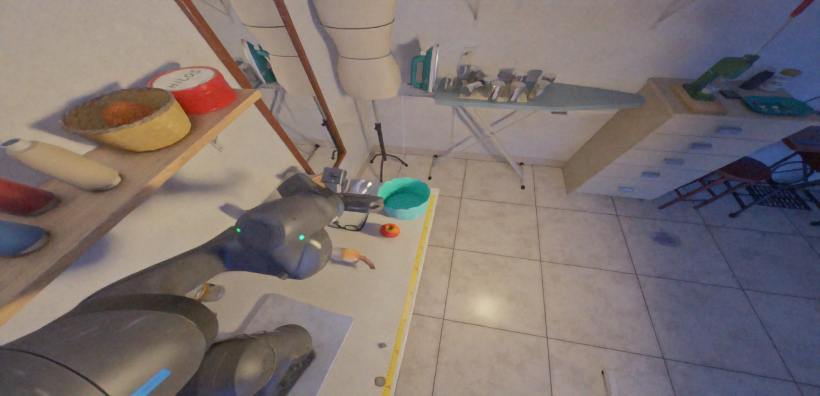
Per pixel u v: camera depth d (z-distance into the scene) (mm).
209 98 524
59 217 378
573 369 1222
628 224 1709
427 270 1563
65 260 341
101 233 372
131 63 511
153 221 614
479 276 1526
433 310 1416
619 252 1586
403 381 1219
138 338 160
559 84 1346
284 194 431
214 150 733
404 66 1460
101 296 204
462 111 1703
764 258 1525
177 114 456
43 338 144
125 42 495
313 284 775
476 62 1366
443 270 1559
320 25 1104
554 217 1768
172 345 171
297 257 343
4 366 125
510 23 1164
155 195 606
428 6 1155
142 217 589
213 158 735
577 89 1308
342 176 474
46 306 466
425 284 1509
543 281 1492
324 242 375
